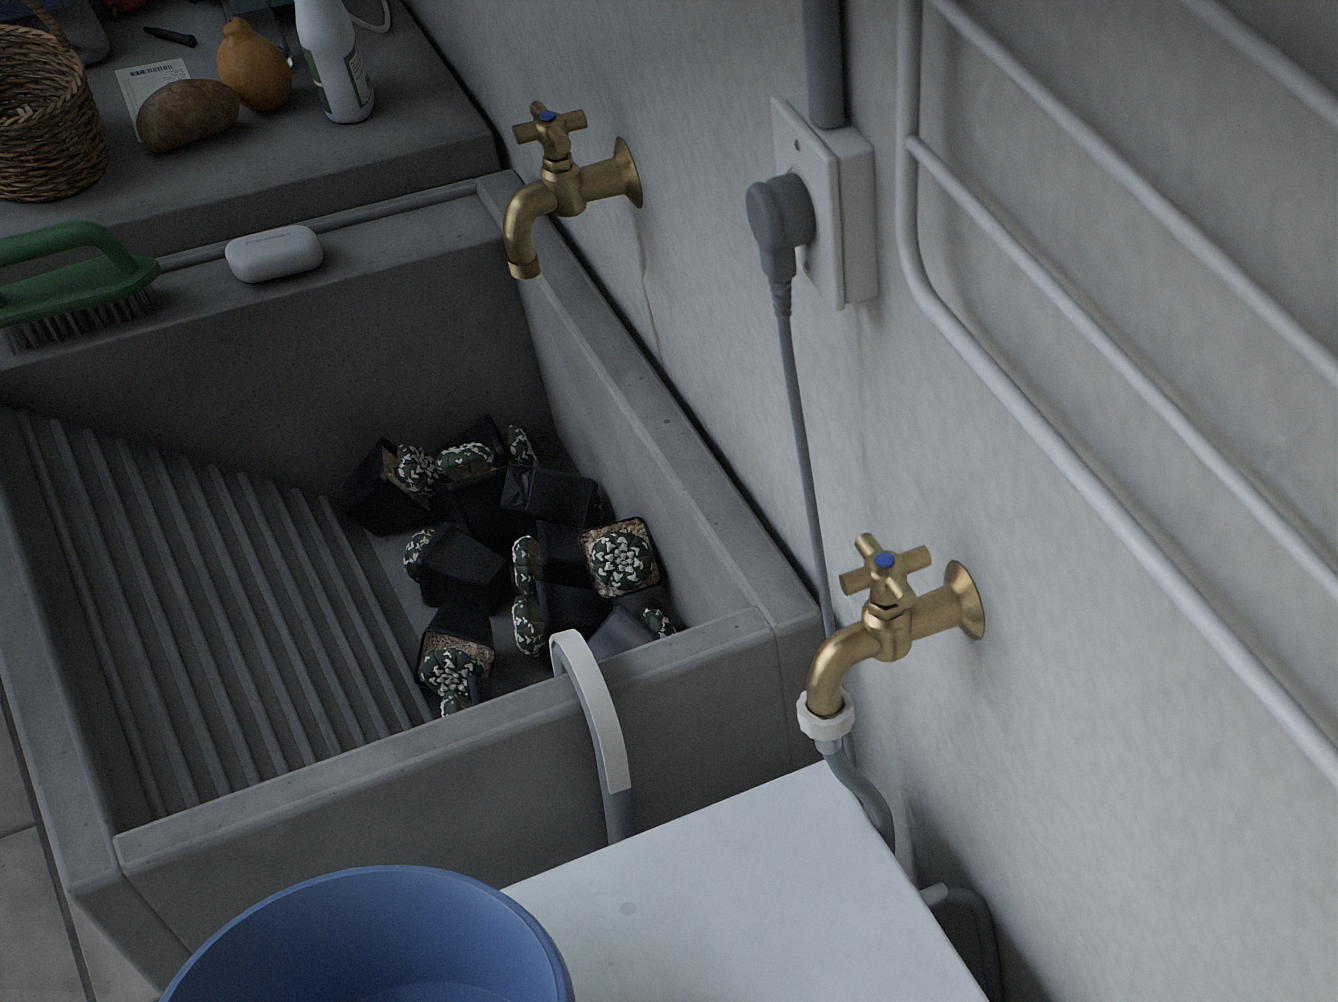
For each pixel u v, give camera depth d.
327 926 0.926
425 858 1.138
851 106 0.765
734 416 1.192
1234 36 0.458
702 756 1.212
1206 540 0.635
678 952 1.014
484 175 1.530
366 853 1.100
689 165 1.031
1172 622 0.692
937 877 1.235
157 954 1.071
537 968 0.913
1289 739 0.643
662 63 0.993
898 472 0.923
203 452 1.434
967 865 1.145
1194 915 0.810
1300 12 0.456
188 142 1.449
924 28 0.665
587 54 1.135
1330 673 0.594
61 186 1.388
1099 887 0.918
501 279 1.450
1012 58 0.575
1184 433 0.569
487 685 1.338
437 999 0.982
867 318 0.864
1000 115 0.638
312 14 1.408
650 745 1.168
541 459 1.604
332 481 1.528
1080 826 0.903
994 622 0.887
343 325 1.406
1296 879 0.690
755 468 1.202
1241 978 0.790
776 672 1.177
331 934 0.932
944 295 0.761
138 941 1.052
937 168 0.658
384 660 1.394
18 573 1.140
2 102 1.450
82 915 2.005
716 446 1.280
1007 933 1.128
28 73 1.501
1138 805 0.814
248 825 1.023
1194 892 0.797
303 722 1.256
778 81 0.834
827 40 0.730
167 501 1.355
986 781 1.022
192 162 1.446
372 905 0.927
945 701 1.027
